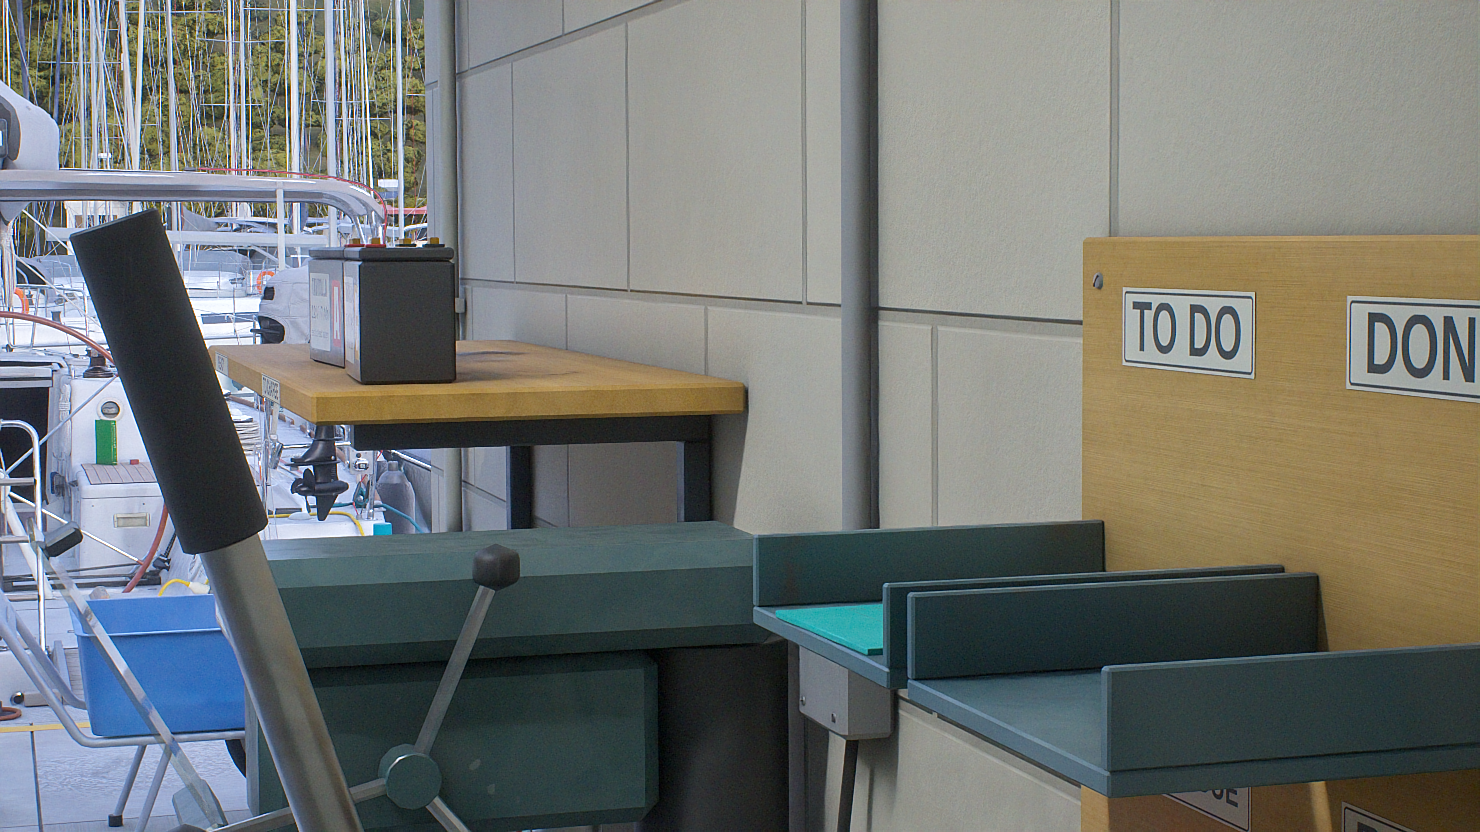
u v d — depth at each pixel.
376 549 1.472
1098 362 1.125
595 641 1.479
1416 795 0.882
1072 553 1.120
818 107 1.529
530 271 2.353
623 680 1.494
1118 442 1.108
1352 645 0.921
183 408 0.852
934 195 1.346
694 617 1.489
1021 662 0.908
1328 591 0.936
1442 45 0.874
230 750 6.955
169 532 11.979
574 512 2.202
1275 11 0.987
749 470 1.689
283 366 1.936
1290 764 0.758
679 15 1.827
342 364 1.892
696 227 1.799
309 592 1.420
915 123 1.371
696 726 1.516
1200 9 1.047
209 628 6.884
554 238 2.250
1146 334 1.077
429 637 1.442
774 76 1.612
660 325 1.903
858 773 1.492
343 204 11.330
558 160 2.226
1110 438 1.115
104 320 0.851
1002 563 1.110
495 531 1.560
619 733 1.496
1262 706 0.754
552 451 2.282
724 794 1.520
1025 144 1.227
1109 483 1.118
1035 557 1.115
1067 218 1.182
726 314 1.732
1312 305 0.942
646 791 1.505
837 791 1.530
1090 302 1.132
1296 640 0.942
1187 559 1.047
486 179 2.547
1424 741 0.771
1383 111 0.912
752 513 1.686
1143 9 1.098
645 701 1.501
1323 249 0.933
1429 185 0.885
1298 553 0.957
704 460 1.770
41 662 6.717
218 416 0.860
